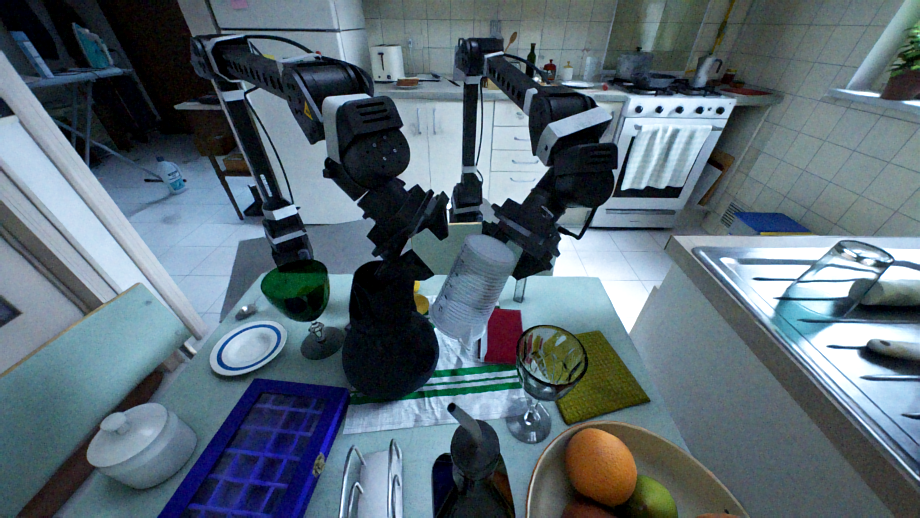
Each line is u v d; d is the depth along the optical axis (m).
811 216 1.634
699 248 0.564
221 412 0.476
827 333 0.422
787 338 0.405
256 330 0.585
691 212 2.333
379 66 1.904
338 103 0.293
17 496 0.452
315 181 2.076
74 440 0.521
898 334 0.422
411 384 0.472
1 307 0.927
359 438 0.449
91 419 0.544
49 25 3.152
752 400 0.435
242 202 2.621
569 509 0.336
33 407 0.478
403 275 0.376
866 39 1.418
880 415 0.328
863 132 1.425
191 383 0.513
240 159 2.159
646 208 2.173
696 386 0.538
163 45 3.514
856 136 1.450
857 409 0.331
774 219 1.690
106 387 0.565
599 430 0.353
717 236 0.604
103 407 0.560
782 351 0.395
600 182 0.379
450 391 0.506
